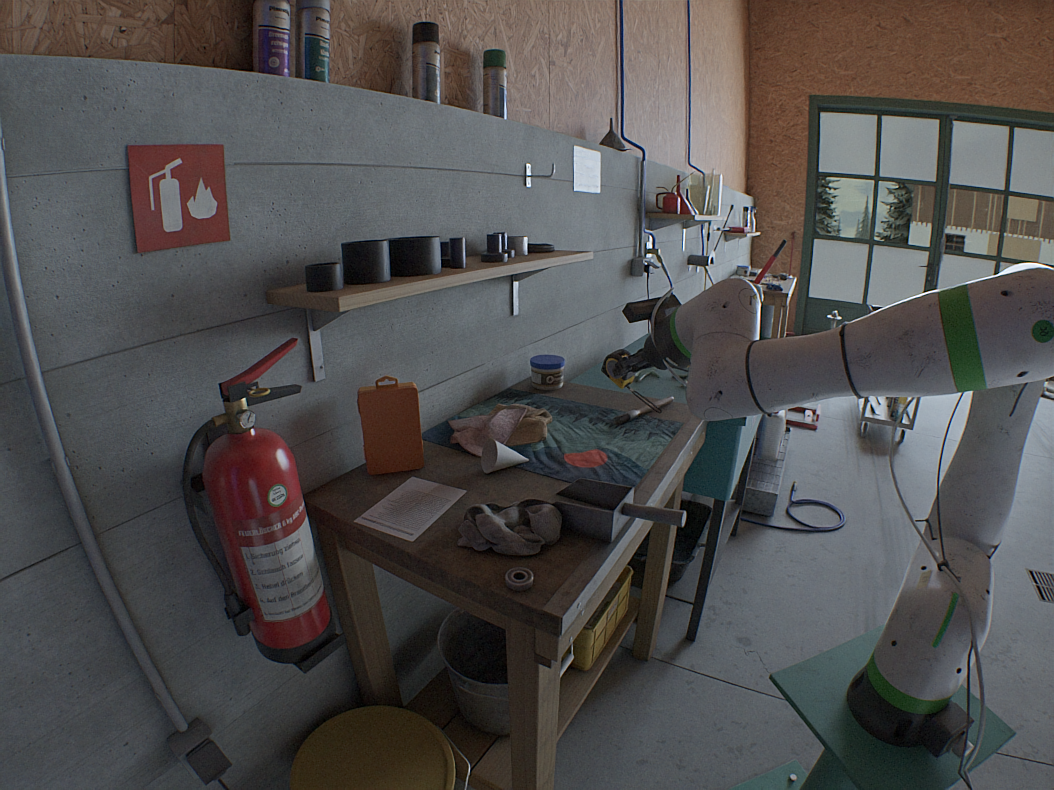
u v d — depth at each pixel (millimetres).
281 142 756
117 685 611
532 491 945
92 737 567
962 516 594
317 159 824
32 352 477
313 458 934
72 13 491
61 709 529
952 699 576
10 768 453
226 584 689
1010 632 1390
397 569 870
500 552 755
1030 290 381
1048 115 3537
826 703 623
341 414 981
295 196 805
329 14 860
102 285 562
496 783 967
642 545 1909
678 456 1064
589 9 1746
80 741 550
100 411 583
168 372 667
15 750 463
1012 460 546
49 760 504
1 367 462
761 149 5365
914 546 1979
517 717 789
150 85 551
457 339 1263
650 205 2340
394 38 1016
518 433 1168
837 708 611
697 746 1226
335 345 942
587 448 1112
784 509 2385
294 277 837
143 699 649
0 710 453
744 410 679
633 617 1489
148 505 658
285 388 745
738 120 4730
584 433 1186
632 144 2125
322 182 846
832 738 564
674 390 1524
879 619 1599
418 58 1024
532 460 1062
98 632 588
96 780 565
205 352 716
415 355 1142
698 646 1601
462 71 1230
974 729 518
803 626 1630
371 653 1047
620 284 2144
